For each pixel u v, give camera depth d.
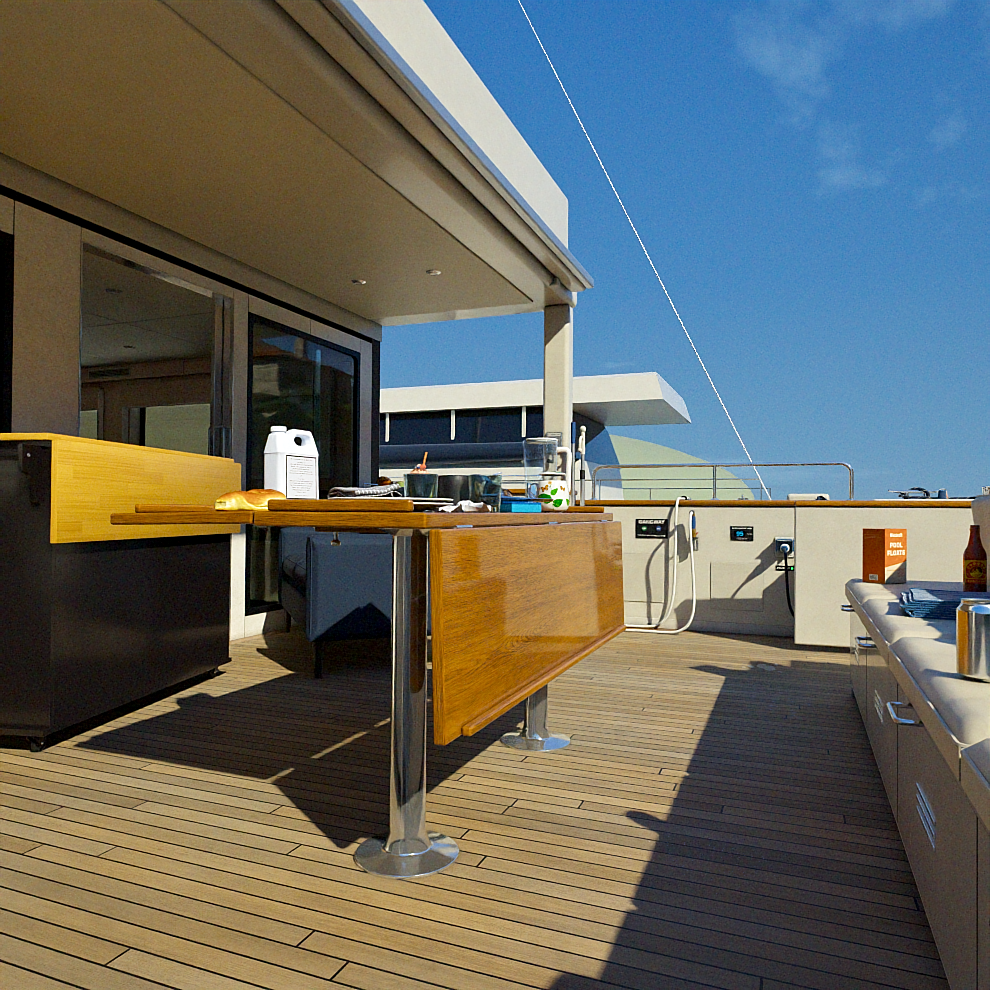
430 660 3.605
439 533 1.248
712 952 1.230
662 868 1.519
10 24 2.114
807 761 2.181
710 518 4.561
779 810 1.820
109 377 6.287
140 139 2.768
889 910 1.365
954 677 1.169
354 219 3.515
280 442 1.841
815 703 2.847
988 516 2.571
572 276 4.568
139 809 1.796
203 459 2.943
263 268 4.241
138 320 4.770
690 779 2.027
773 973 1.176
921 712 1.176
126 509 2.472
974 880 0.907
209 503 2.990
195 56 2.257
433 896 1.402
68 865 1.512
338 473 5.562
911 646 1.450
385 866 1.497
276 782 1.980
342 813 1.782
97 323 4.856
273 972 1.168
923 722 1.157
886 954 1.229
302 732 2.426
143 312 4.574
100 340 5.348
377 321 5.462
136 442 6.394
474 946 1.242
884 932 1.293
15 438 2.181
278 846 1.605
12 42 2.196
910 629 1.649
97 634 2.384
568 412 4.962
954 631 1.630
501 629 1.487
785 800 1.884
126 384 6.368
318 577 3.154
